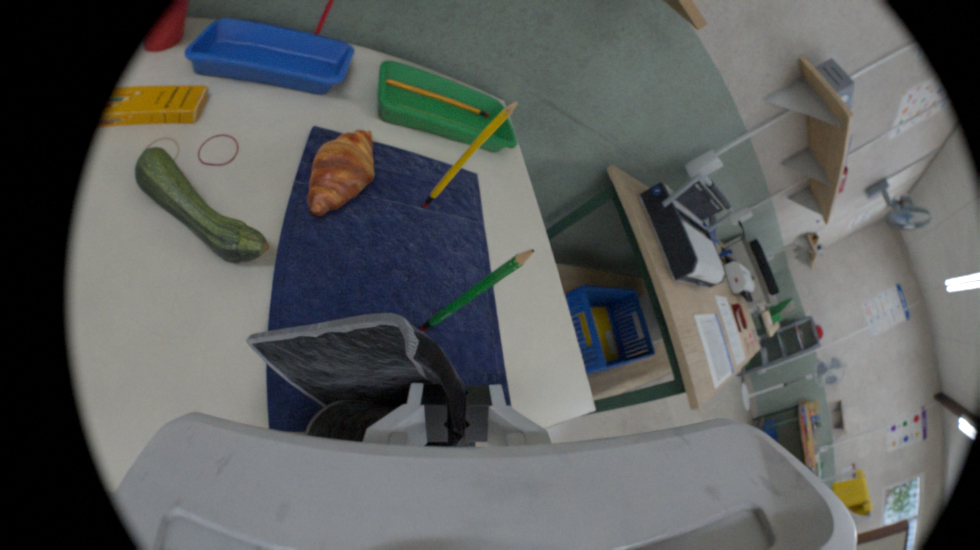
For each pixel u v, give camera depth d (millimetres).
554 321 423
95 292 84
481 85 545
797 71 531
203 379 147
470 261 360
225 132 198
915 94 460
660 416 1976
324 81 266
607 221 1249
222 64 180
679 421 2138
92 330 78
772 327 2528
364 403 178
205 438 53
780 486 61
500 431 110
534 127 695
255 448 59
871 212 1995
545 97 611
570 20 431
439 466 71
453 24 398
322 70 299
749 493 63
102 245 92
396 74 368
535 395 355
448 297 323
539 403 355
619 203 895
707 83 606
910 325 2099
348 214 276
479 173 435
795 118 731
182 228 157
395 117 346
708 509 60
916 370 1966
